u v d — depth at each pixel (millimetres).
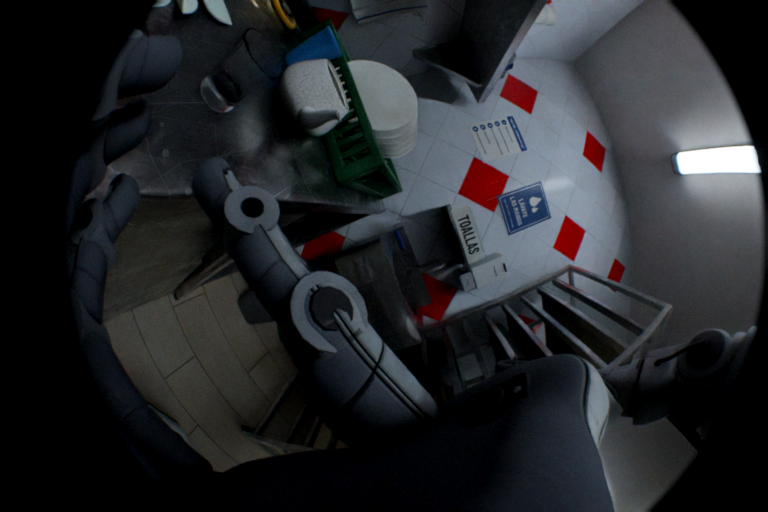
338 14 326
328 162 344
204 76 63
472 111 845
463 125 858
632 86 427
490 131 855
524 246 938
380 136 494
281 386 776
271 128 174
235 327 676
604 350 416
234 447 304
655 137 453
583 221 909
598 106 778
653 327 268
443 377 959
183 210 74
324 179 304
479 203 913
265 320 739
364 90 440
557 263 947
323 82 188
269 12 125
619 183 861
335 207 341
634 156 677
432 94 836
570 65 746
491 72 546
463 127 860
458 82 820
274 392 709
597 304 553
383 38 509
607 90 628
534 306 761
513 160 877
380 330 656
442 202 916
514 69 789
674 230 498
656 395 67
